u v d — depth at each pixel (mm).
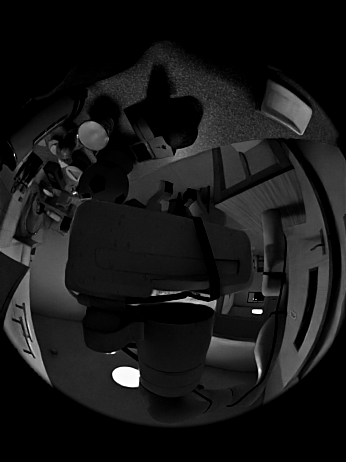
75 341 839
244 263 125
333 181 178
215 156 543
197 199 140
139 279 84
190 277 99
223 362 914
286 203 314
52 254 1292
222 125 189
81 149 277
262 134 168
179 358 56
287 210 345
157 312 126
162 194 124
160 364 55
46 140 181
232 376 627
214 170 522
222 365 890
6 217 197
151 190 1971
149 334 67
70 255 70
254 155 943
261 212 419
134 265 88
